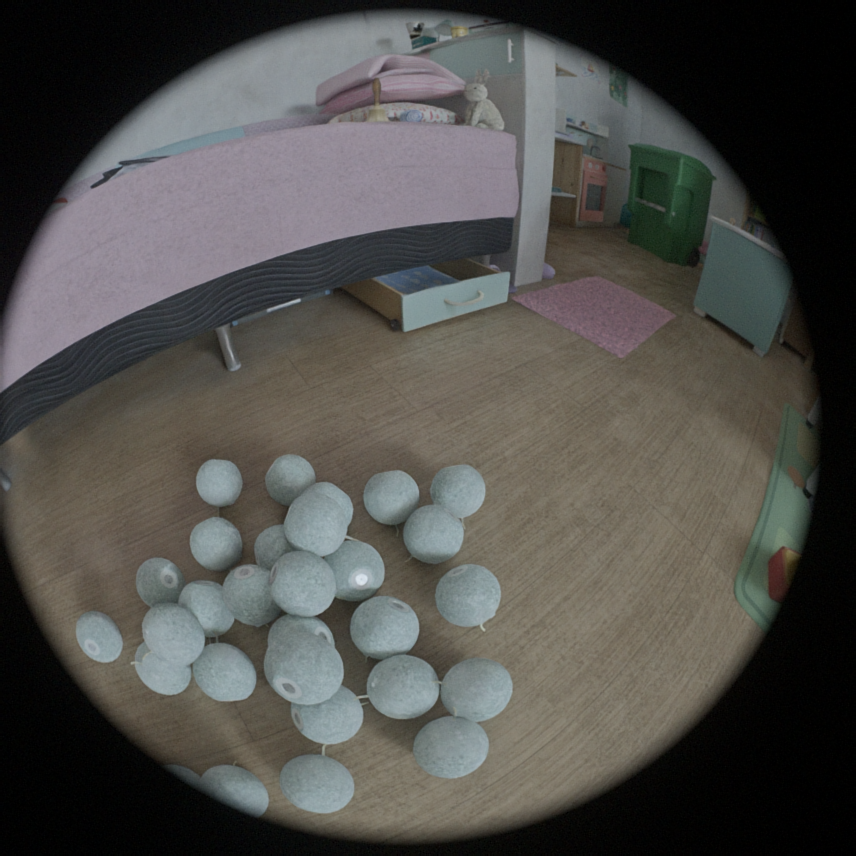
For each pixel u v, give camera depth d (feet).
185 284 2.111
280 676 0.875
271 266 2.436
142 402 2.586
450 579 1.334
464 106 3.071
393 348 2.970
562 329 3.237
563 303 3.667
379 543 1.711
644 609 1.329
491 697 0.966
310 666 0.902
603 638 1.267
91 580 1.402
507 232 3.458
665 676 1.050
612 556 1.570
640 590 1.407
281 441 2.223
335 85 2.729
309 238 2.450
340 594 1.368
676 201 4.899
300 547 1.349
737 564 1.368
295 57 3.146
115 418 2.447
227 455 2.139
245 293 2.443
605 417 2.322
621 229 8.063
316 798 0.677
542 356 2.875
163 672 0.966
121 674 1.056
